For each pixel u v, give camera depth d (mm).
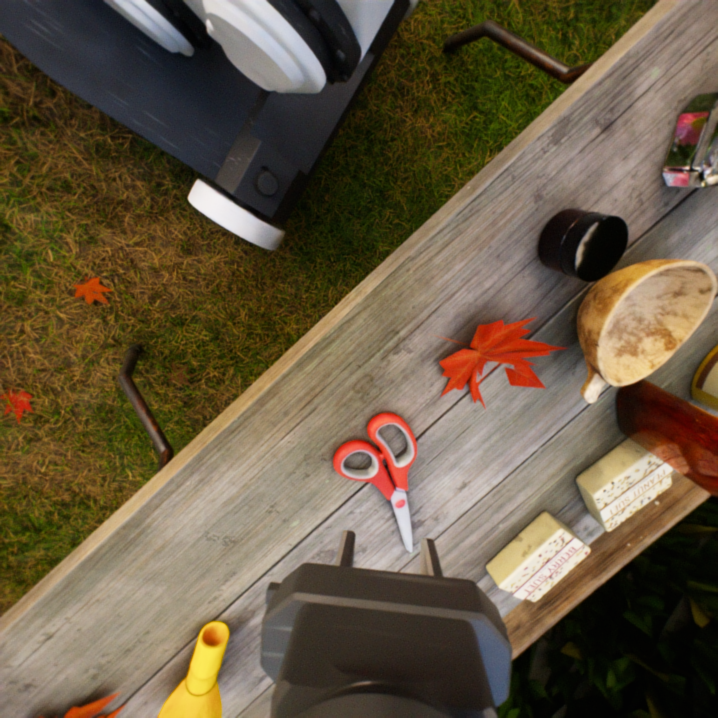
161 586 340
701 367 487
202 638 377
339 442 337
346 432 335
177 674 401
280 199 724
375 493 384
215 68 641
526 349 344
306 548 385
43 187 756
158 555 323
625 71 275
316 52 281
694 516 1652
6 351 863
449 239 286
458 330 327
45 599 303
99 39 583
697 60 292
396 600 182
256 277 982
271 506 343
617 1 988
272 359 1093
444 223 279
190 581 349
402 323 304
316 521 372
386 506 399
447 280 301
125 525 299
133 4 466
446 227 280
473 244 295
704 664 1068
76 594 312
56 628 320
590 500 507
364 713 117
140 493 308
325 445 333
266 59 291
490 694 147
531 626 1019
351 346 297
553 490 504
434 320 314
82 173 771
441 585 194
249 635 415
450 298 310
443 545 471
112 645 350
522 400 399
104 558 305
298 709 143
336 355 296
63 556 1146
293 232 963
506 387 381
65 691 355
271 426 305
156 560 325
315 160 734
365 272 1078
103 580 315
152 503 298
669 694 1147
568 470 495
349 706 120
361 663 152
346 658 154
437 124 965
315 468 341
